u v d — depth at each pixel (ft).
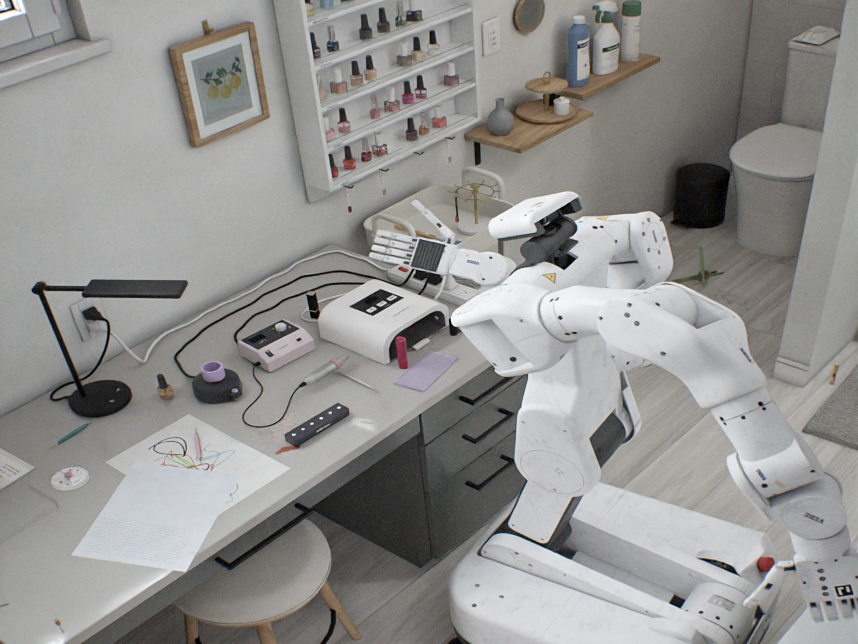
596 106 11.648
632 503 8.074
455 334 8.123
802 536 4.563
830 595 4.728
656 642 6.963
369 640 8.499
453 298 8.453
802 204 12.404
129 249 7.794
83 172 7.206
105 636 6.150
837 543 4.569
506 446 8.846
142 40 7.083
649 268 6.380
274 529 6.935
